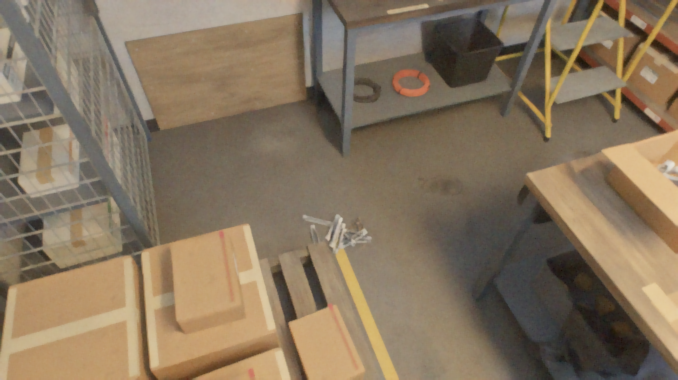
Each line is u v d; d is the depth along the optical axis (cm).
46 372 137.9
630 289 120.0
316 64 267.8
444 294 210.6
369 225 233.9
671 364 110.6
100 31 209.2
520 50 333.5
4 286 175.6
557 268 188.1
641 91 288.2
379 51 287.4
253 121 280.7
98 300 153.0
